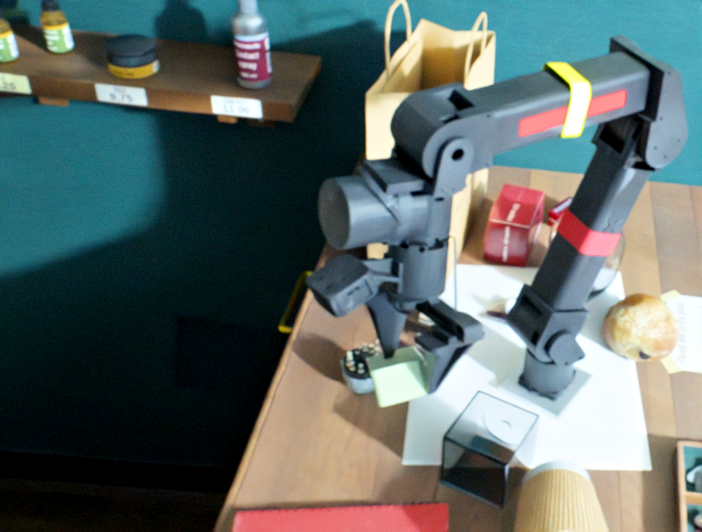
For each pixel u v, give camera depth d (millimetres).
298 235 1598
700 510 982
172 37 1371
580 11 1346
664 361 1171
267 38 1256
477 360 1132
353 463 982
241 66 1258
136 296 1684
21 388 1832
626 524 961
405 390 850
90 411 1874
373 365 887
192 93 1228
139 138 1478
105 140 1480
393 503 947
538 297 1001
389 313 895
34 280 1660
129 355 1776
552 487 887
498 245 1276
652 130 894
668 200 1484
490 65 1272
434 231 802
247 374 1808
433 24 1269
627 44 896
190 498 1995
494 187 1452
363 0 1336
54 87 1222
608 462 1026
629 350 1156
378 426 1028
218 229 1590
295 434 1004
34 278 1657
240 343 1757
